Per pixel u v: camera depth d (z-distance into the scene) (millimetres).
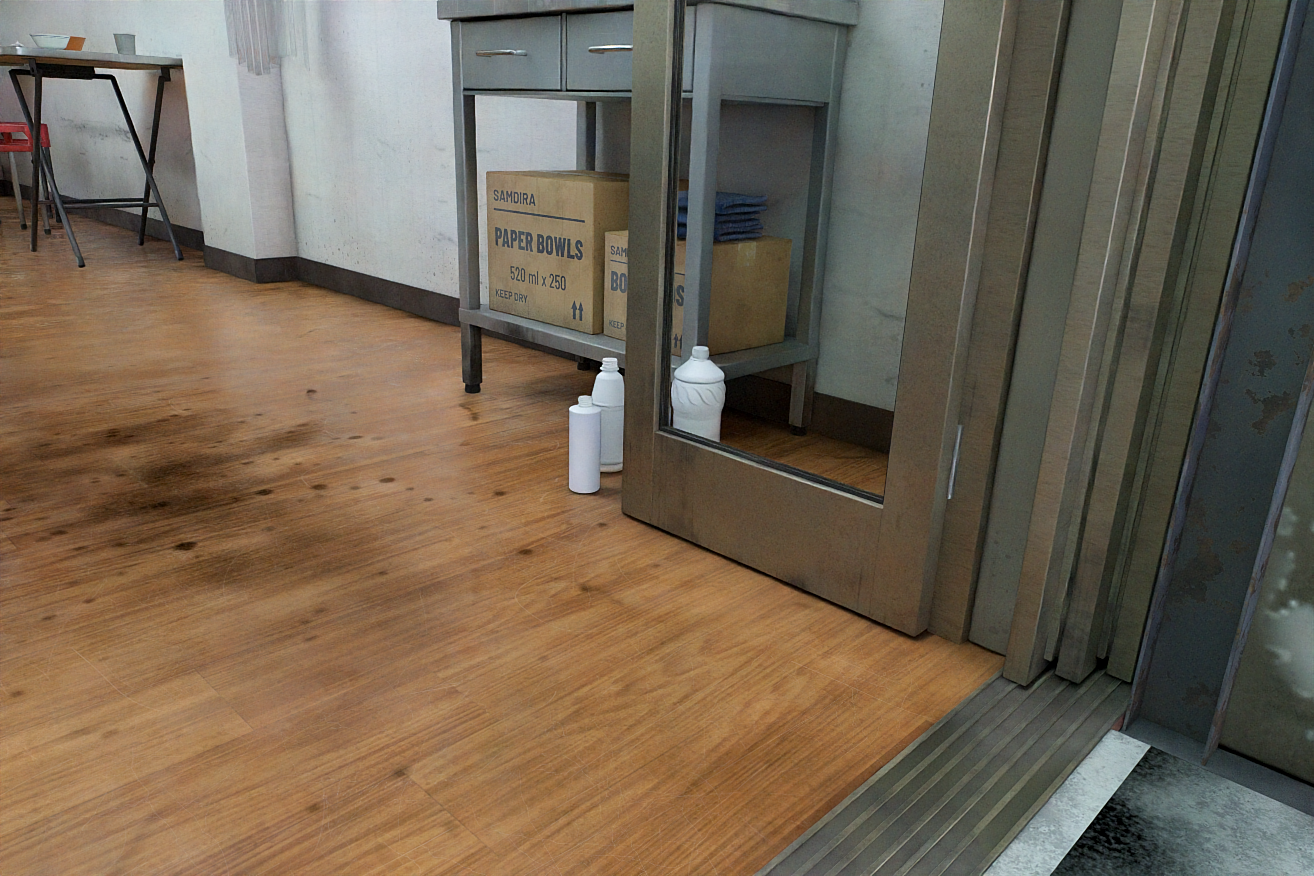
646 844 808
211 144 3333
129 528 1367
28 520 1380
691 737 951
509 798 856
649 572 1297
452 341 2569
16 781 853
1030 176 966
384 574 1261
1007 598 1100
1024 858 809
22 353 2276
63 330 2518
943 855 806
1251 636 925
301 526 1396
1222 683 911
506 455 1722
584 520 1456
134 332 2528
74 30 4506
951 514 1113
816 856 796
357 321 2767
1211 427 907
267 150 3214
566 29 1643
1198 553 939
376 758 902
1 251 3759
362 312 2893
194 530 1369
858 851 803
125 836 794
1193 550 942
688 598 1230
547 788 871
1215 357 861
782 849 809
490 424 1891
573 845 804
